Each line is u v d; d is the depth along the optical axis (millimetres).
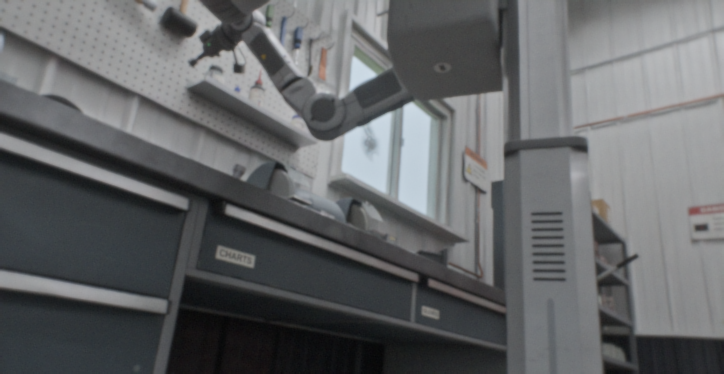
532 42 808
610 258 4135
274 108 1918
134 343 783
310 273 1091
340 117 1135
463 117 3242
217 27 1239
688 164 3984
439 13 822
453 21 817
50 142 734
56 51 1347
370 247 1207
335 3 2371
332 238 1112
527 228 700
